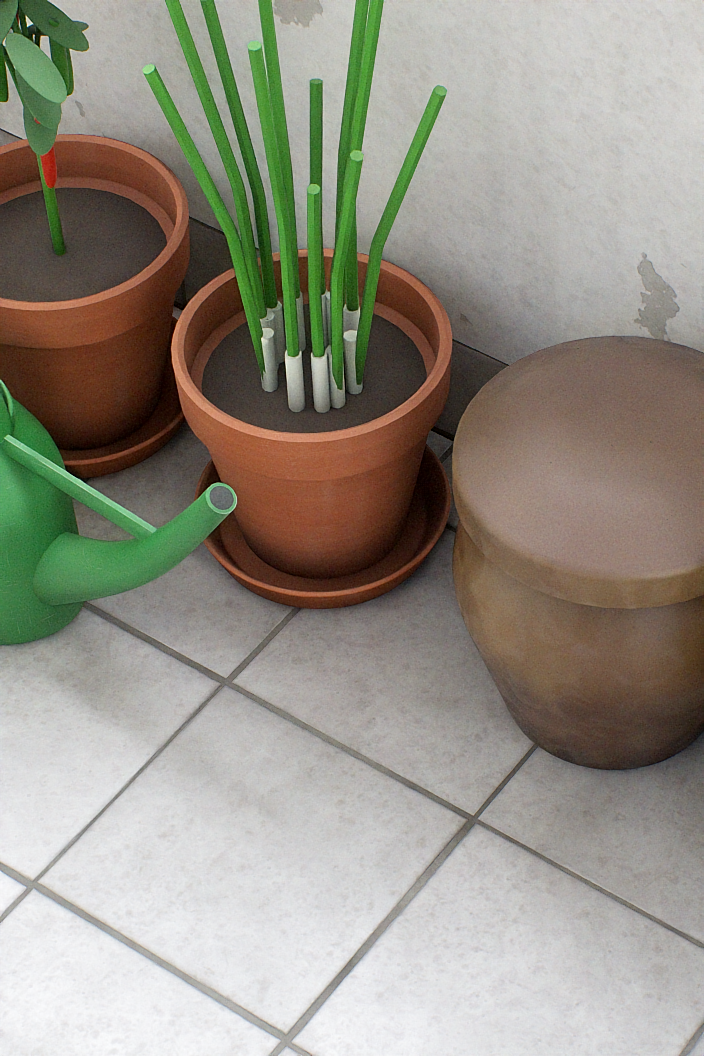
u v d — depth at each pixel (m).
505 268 1.826
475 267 1.845
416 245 1.868
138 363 1.921
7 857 1.746
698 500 1.598
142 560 1.735
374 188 1.857
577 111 1.690
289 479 1.766
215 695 1.831
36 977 1.684
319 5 1.773
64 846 1.751
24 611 1.839
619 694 1.662
